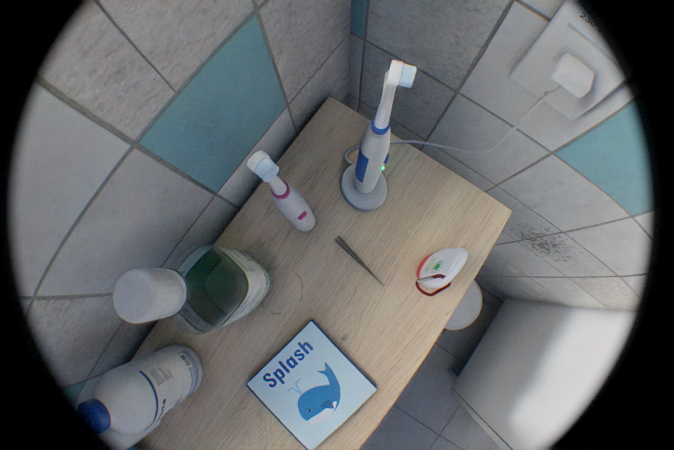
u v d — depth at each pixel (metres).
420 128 0.489
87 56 0.134
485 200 0.395
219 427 0.346
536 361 0.703
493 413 0.718
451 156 0.504
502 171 0.443
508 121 0.348
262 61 0.272
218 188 0.343
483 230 0.386
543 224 0.487
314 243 0.393
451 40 0.301
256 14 0.227
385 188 0.392
